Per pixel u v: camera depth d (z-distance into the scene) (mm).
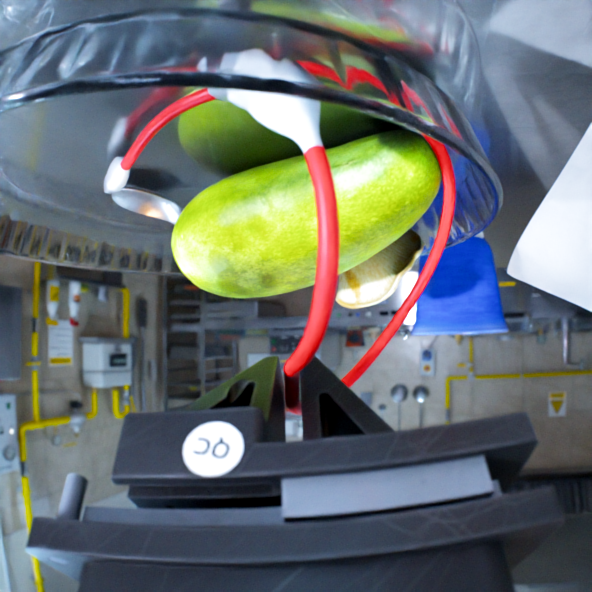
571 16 97
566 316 2351
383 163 151
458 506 71
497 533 66
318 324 100
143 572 70
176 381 3880
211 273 199
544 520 66
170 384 3593
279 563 68
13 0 87
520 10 98
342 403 121
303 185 166
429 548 67
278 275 193
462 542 67
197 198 195
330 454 82
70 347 2739
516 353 3236
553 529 70
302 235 174
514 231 352
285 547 69
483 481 76
